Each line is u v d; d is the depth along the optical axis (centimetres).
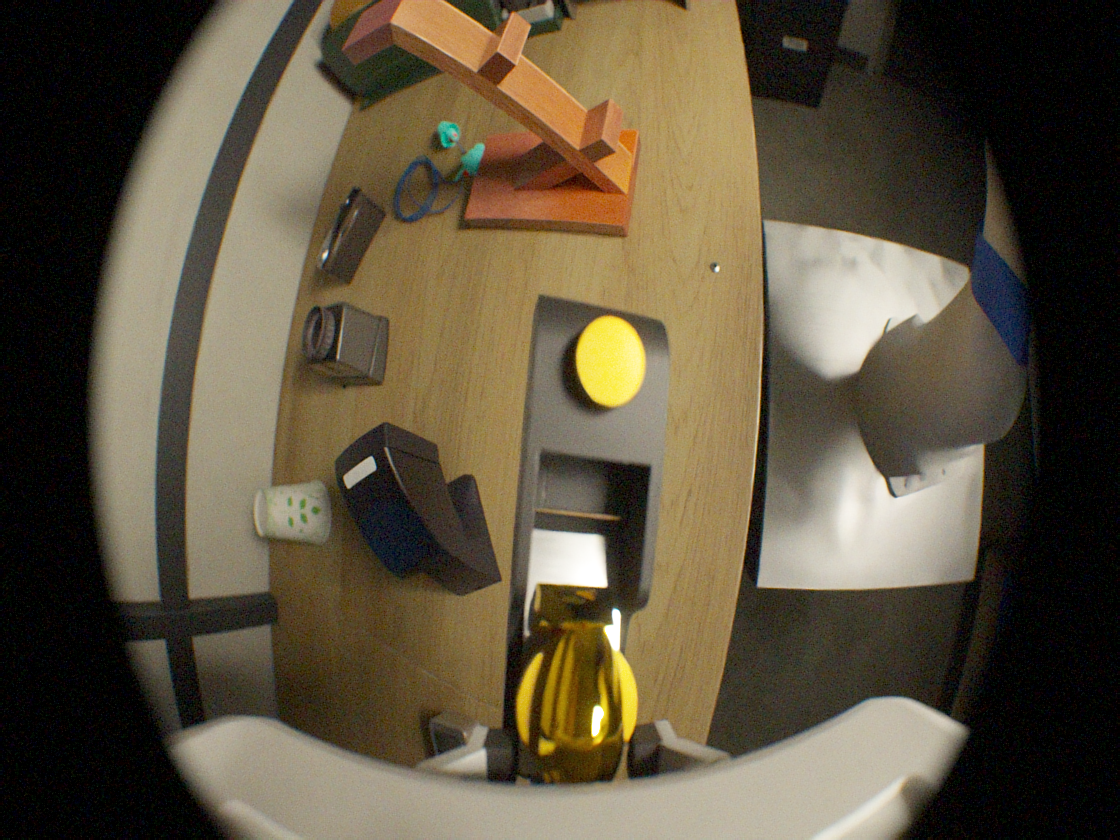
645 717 33.5
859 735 6.0
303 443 53.9
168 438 34.1
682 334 36.4
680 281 37.0
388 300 49.7
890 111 99.1
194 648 37.8
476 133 48.1
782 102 117.9
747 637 107.2
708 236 36.4
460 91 50.7
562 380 12.2
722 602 32.6
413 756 41.7
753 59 104.7
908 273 36.5
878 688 86.3
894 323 36.5
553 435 12.1
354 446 29.8
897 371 29.6
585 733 9.2
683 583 34.0
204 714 34.4
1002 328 11.8
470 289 45.0
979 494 29.3
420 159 50.2
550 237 42.2
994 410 15.1
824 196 110.5
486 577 38.3
